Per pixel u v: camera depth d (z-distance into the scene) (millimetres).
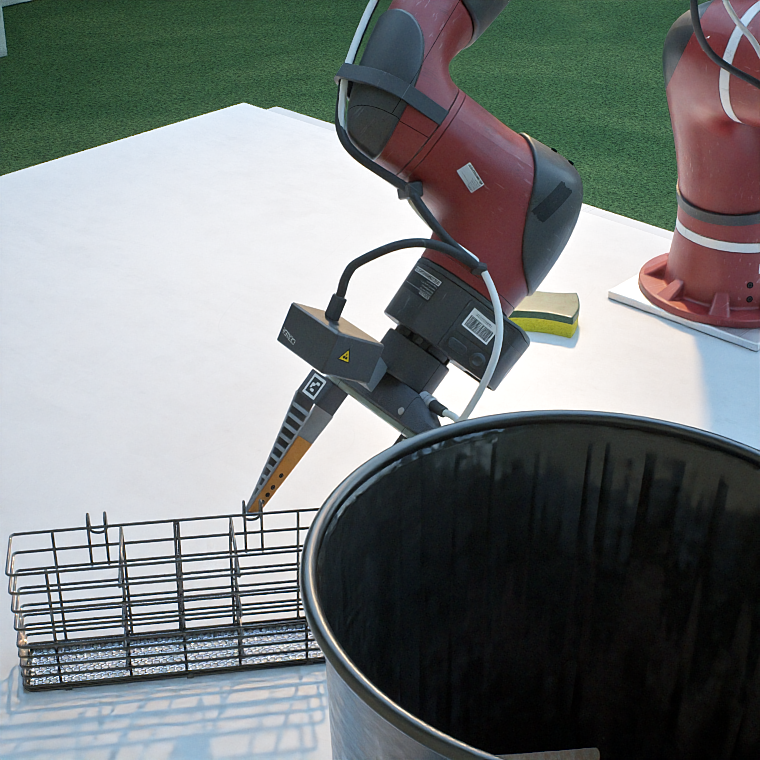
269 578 1147
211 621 1095
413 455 718
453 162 974
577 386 1451
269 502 1246
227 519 1221
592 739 843
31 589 1126
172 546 1183
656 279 1648
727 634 759
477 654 807
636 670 809
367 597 721
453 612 784
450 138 969
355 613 711
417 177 986
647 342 1544
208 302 1613
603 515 769
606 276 1701
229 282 1663
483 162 976
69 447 1322
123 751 965
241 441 1339
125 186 1942
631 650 804
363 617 722
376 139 972
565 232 1006
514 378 1463
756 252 1554
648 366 1494
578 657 817
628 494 760
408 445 713
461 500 750
